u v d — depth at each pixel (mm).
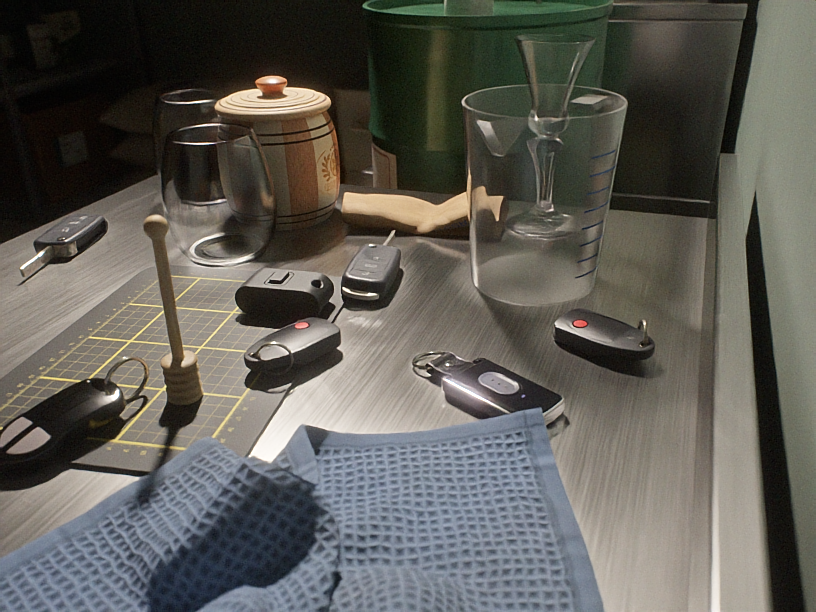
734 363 349
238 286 569
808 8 494
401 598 271
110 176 3097
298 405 431
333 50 2788
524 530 335
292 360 449
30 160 2593
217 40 2936
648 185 1101
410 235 663
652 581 312
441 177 847
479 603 298
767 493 366
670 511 348
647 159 1086
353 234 668
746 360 351
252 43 2890
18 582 316
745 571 239
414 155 853
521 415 395
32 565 324
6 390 447
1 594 311
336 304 539
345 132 2237
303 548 310
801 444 303
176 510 338
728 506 265
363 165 2267
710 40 993
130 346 491
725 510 263
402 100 837
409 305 541
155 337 501
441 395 437
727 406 319
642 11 1013
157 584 302
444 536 332
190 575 302
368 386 447
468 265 602
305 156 648
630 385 442
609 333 468
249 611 258
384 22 814
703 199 1083
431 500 353
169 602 301
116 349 488
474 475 369
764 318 468
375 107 892
